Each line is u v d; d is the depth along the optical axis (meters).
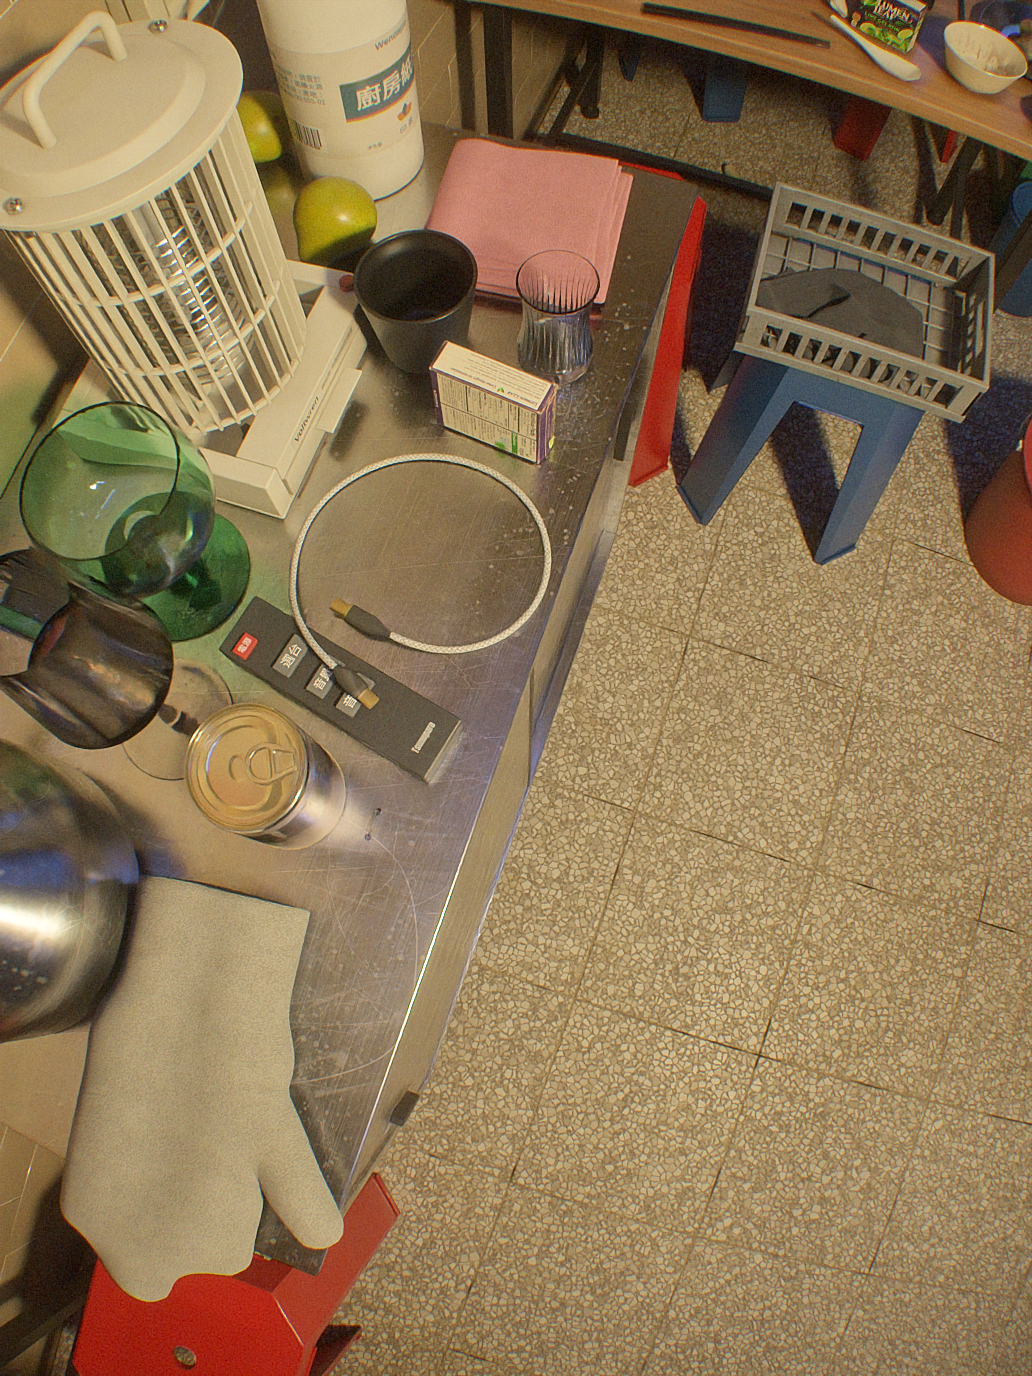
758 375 1.218
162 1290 0.484
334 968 0.573
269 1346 0.830
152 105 0.394
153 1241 0.475
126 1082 0.504
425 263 0.649
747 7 0.968
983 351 1.041
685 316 1.236
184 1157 0.495
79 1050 0.556
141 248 0.507
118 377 0.551
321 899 0.585
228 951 0.530
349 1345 1.149
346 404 0.653
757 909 1.403
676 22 0.955
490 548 0.648
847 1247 1.256
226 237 0.477
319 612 0.636
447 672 0.625
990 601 1.538
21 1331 0.837
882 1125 1.307
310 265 0.656
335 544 0.650
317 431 0.654
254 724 0.506
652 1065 1.342
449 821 0.598
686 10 0.954
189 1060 0.514
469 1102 1.329
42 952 0.471
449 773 0.606
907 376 1.129
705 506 1.526
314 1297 0.918
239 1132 0.501
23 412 0.661
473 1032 1.358
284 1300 0.860
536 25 1.536
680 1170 1.297
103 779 0.606
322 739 0.613
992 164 1.792
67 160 0.386
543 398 0.599
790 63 0.949
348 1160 0.540
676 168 1.579
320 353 0.633
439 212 0.693
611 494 1.328
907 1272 1.239
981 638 1.520
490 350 0.692
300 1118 0.547
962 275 1.130
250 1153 0.500
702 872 1.420
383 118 0.652
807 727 1.479
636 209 0.732
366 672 0.601
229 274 0.499
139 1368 0.816
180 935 0.529
